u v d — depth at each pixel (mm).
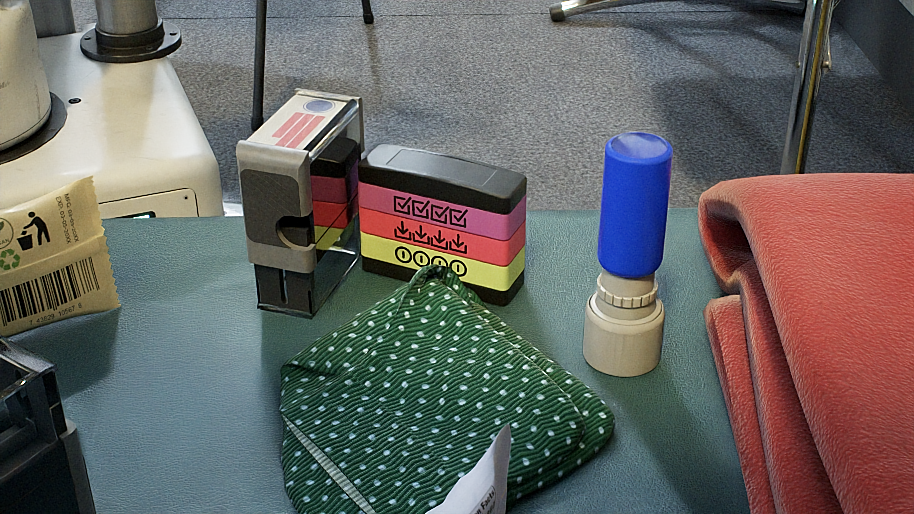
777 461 382
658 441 461
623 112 2163
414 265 544
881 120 2136
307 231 506
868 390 344
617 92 2233
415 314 486
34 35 947
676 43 2425
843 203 438
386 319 494
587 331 495
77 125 978
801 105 1435
